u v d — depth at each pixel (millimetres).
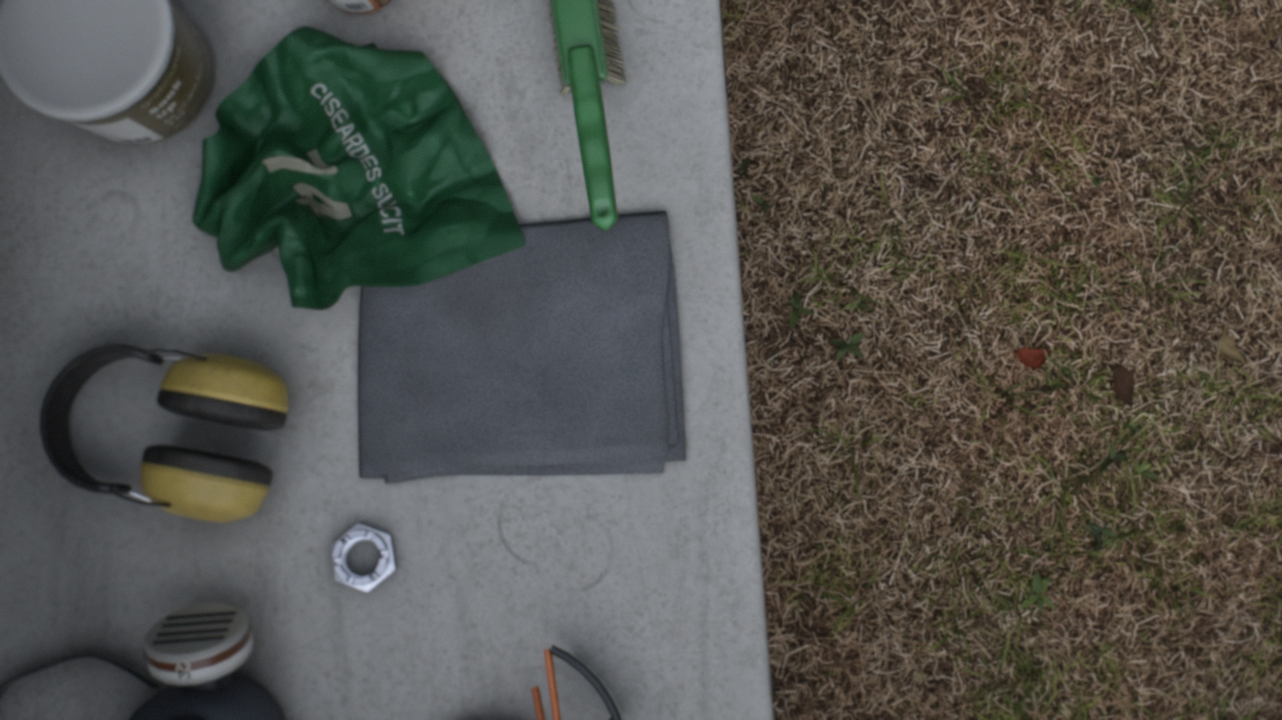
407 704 1471
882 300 2285
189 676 1390
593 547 1495
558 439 1498
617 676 1475
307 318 1531
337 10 1584
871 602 2215
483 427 1499
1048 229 2303
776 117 2332
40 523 1498
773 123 2330
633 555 1494
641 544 1496
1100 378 2260
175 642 1403
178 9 1496
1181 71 2343
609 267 1526
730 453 1510
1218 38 2352
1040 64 2345
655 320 1516
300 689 1473
